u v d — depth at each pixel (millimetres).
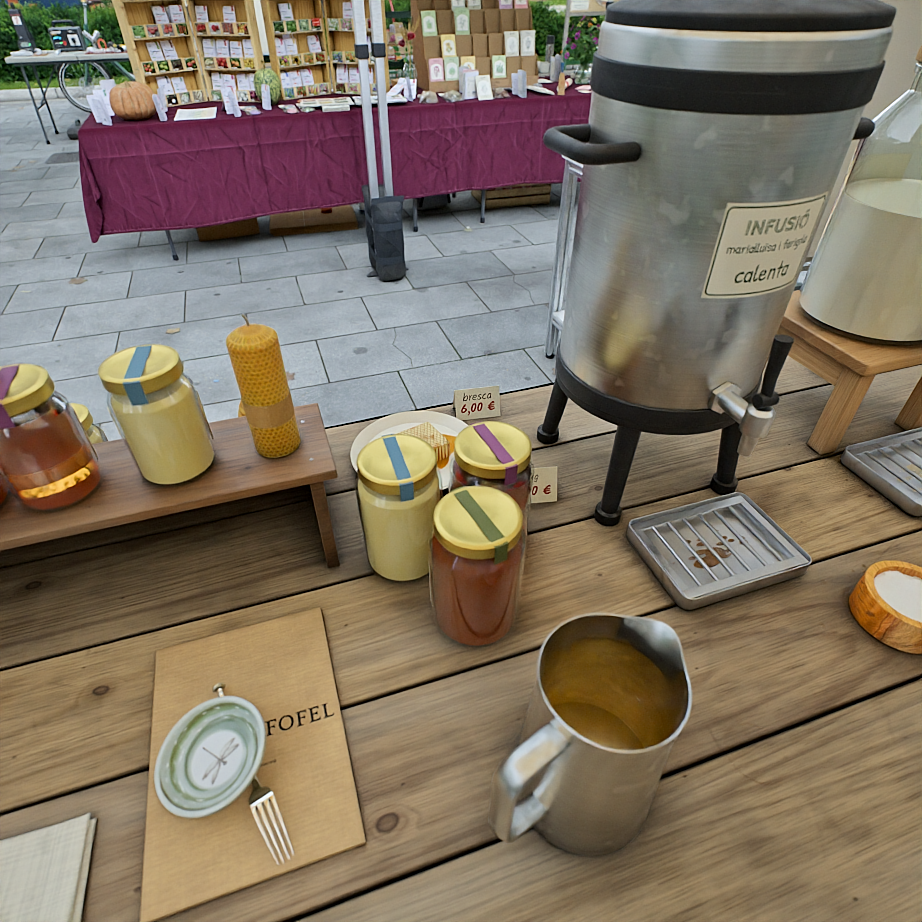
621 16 484
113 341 2807
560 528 736
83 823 479
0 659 602
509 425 648
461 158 3640
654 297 566
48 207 4395
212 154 3211
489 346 2744
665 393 623
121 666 595
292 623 627
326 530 650
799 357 846
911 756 522
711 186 492
